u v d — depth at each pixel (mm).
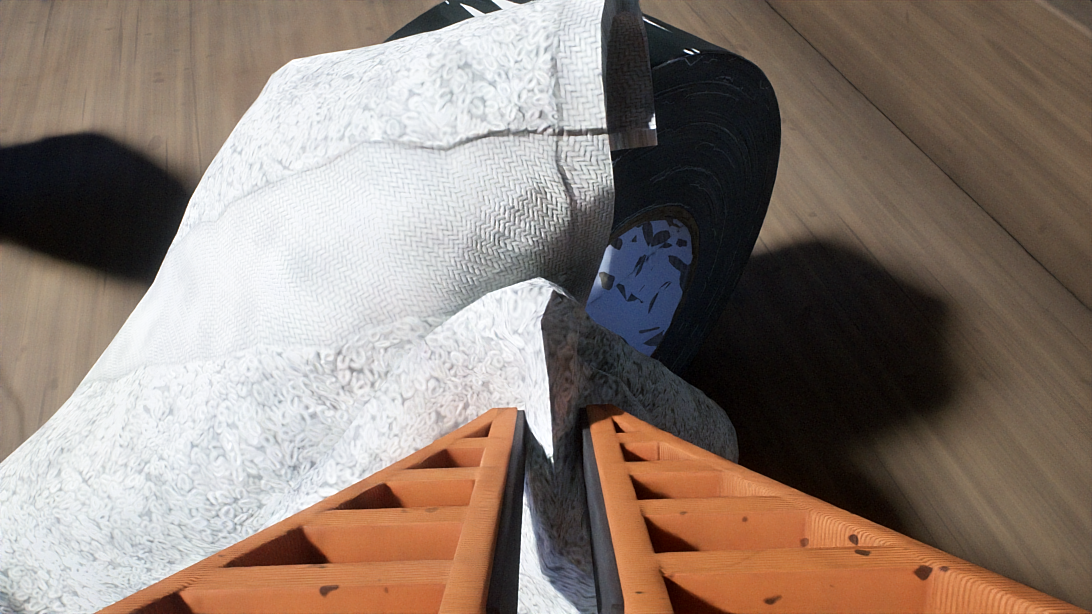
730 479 80
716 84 147
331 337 113
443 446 94
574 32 103
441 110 106
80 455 133
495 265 115
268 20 414
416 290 112
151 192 320
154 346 138
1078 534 221
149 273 289
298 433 118
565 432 102
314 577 60
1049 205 282
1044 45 269
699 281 203
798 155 337
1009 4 278
